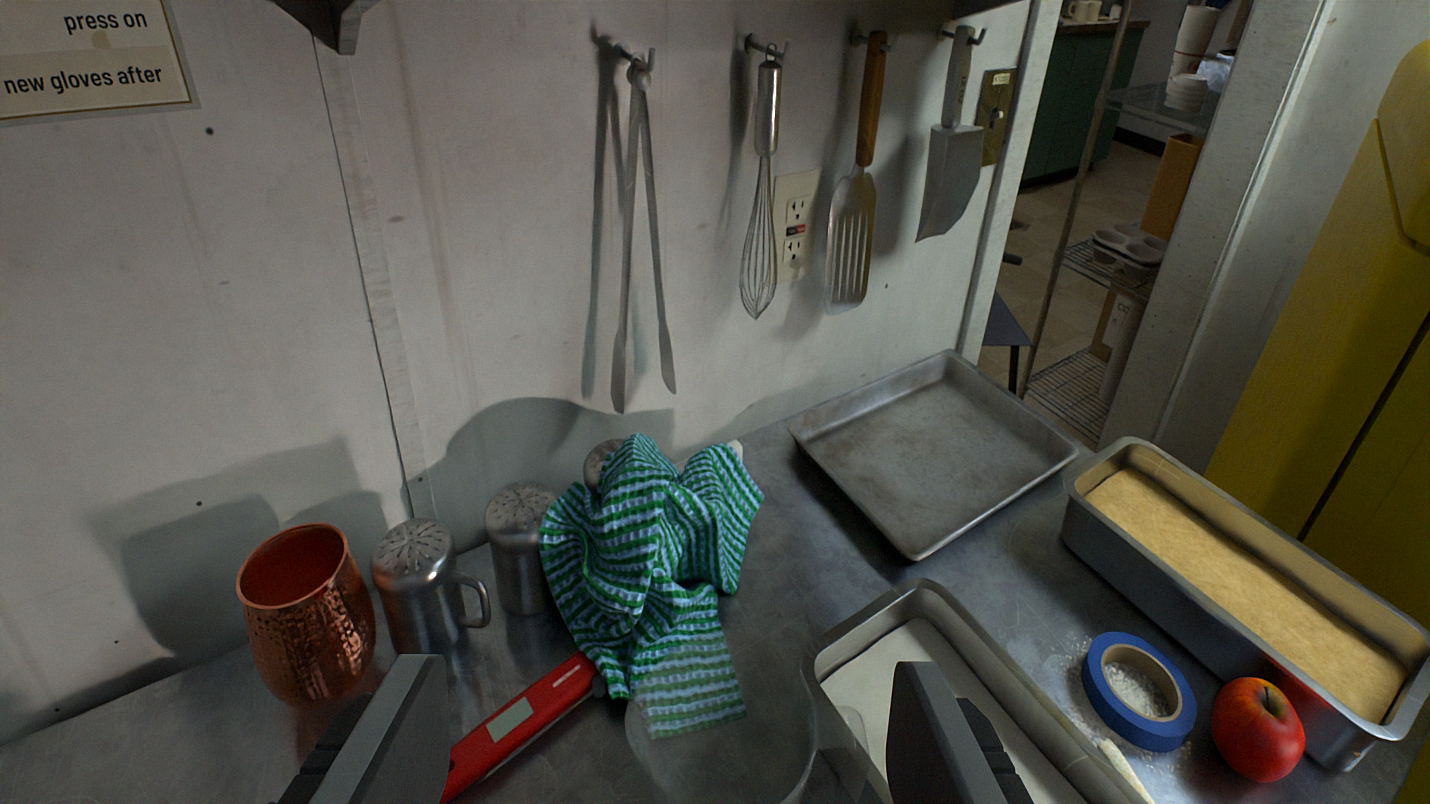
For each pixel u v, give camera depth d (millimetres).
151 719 551
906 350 1063
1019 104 962
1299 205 1590
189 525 563
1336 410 857
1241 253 1712
